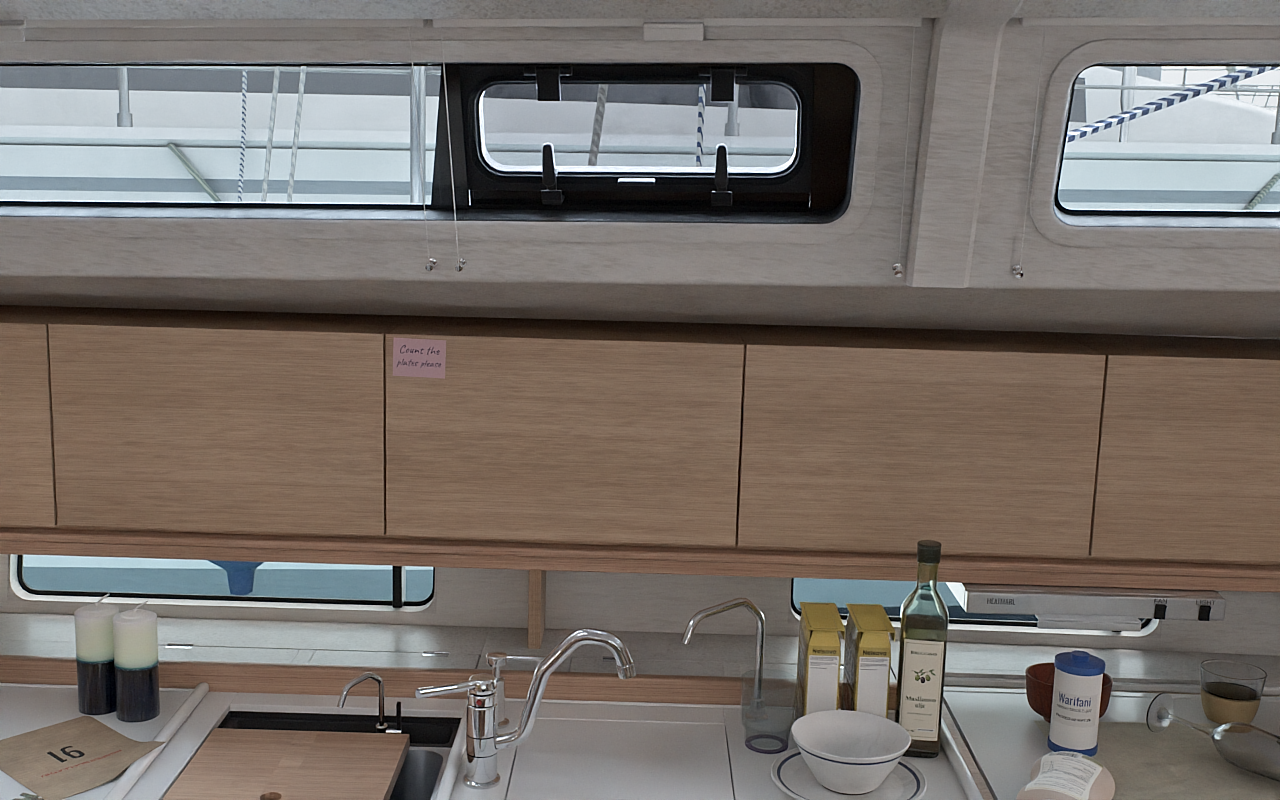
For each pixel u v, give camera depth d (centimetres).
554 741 193.6
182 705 197.6
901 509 211.6
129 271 195.1
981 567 212.0
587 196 189.6
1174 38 170.7
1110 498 211.0
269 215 190.2
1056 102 174.4
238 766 183.3
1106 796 174.9
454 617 236.7
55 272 196.0
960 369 207.8
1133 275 183.7
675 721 201.3
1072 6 163.9
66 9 173.7
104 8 173.1
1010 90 174.9
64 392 209.6
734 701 206.8
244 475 211.6
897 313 205.8
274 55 179.9
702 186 187.5
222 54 180.4
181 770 182.2
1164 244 180.9
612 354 207.9
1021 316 205.3
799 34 174.1
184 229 191.0
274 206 192.4
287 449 210.8
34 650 219.9
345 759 186.2
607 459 210.7
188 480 211.8
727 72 179.2
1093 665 191.2
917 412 209.0
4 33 177.5
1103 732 201.7
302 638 228.4
